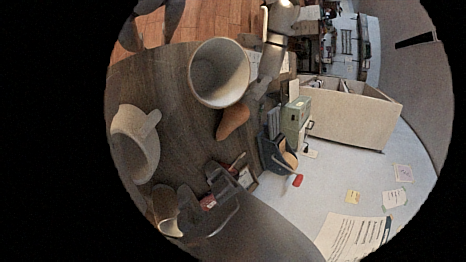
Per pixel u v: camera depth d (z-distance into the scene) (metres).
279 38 0.140
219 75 0.195
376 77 1.870
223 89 0.177
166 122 0.118
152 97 0.087
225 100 0.148
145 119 0.061
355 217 0.170
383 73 1.565
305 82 0.892
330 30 2.093
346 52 2.085
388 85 1.346
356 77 2.206
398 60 0.869
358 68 2.093
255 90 0.190
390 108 0.372
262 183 0.428
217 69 0.192
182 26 0.464
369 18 1.320
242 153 0.322
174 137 0.133
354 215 0.182
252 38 0.152
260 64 0.158
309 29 1.909
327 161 0.534
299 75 1.513
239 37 0.151
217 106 0.122
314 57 2.642
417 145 0.300
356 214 0.182
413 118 0.529
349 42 1.964
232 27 0.943
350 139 0.580
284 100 0.390
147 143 0.051
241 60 0.156
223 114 0.221
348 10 3.415
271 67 0.158
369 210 0.166
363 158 0.483
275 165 0.401
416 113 0.476
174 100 0.131
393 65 1.075
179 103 0.142
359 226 0.115
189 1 0.367
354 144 0.571
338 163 0.503
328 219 0.211
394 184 0.203
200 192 0.171
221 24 0.809
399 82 0.926
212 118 0.218
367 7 1.474
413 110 0.547
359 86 1.095
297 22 1.949
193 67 0.152
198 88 0.173
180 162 0.139
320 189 0.371
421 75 0.349
